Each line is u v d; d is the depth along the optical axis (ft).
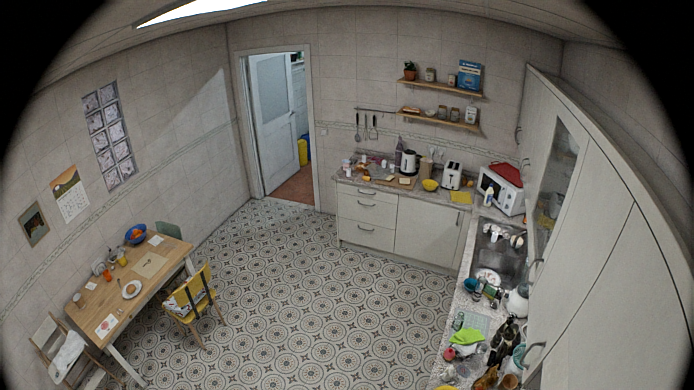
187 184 10.753
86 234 7.181
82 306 6.645
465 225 9.075
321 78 9.633
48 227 5.757
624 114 2.790
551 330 2.575
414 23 7.236
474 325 5.713
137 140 7.987
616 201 1.635
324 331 9.333
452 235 9.494
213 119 10.809
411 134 9.835
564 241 2.785
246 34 9.200
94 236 7.493
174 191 10.252
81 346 5.750
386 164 10.376
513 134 8.304
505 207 8.097
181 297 7.048
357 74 9.102
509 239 7.542
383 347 8.889
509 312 5.826
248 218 13.504
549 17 2.677
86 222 7.081
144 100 7.596
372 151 10.778
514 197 7.731
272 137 13.621
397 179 9.517
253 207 14.109
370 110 9.700
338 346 8.955
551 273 3.035
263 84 11.728
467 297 6.223
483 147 9.054
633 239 1.339
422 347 8.829
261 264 11.416
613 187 1.696
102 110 6.364
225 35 9.358
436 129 9.359
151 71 7.306
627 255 1.398
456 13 6.507
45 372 6.027
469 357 5.238
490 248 7.249
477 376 4.955
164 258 8.037
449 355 5.122
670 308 0.840
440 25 6.980
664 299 0.909
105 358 8.315
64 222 6.300
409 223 9.885
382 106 9.567
